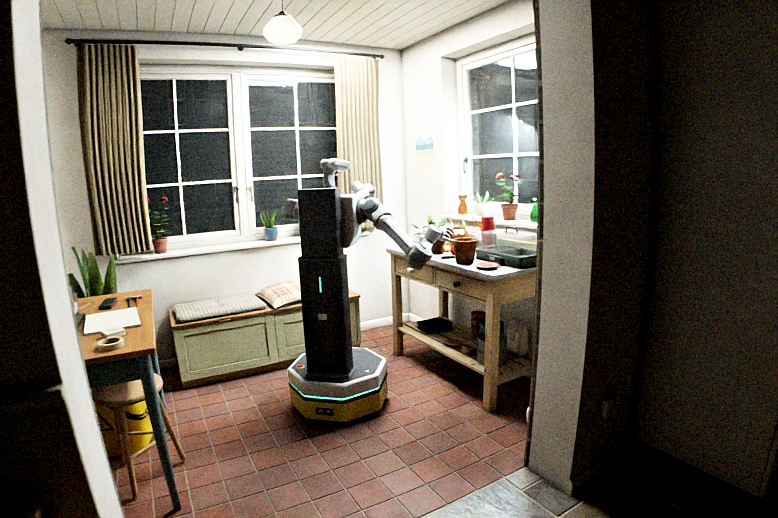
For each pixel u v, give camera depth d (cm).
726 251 142.1
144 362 150.5
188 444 212.2
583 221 150.4
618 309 163.2
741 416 141.0
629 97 149.2
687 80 145.3
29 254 70.6
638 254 165.2
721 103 136.2
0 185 66.7
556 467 172.6
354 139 341.0
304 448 211.1
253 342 290.0
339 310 226.7
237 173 325.1
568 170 153.1
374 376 235.9
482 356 248.7
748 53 125.2
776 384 129.9
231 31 285.4
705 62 138.3
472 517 160.0
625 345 170.4
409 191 378.4
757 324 134.6
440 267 263.7
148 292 229.5
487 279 224.8
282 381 286.5
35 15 78.4
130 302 206.6
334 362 232.8
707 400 152.5
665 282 165.0
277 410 248.7
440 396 260.8
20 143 67.4
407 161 375.1
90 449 87.4
